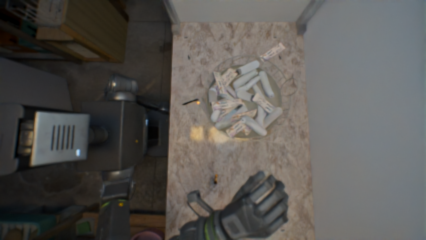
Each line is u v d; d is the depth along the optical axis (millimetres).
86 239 1277
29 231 1171
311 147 733
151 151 1281
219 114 685
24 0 1421
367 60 452
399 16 370
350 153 511
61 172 1510
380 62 415
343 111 540
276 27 815
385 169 401
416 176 337
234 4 705
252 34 812
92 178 1502
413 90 343
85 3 1159
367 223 450
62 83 1540
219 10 740
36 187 1497
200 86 784
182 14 767
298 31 789
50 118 330
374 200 430
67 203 1478
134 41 1654
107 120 545
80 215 1275
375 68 428
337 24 569
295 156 742
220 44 807
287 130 756
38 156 313
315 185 701
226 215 244
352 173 503
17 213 1200
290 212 715
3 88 1085
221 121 663
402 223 363
